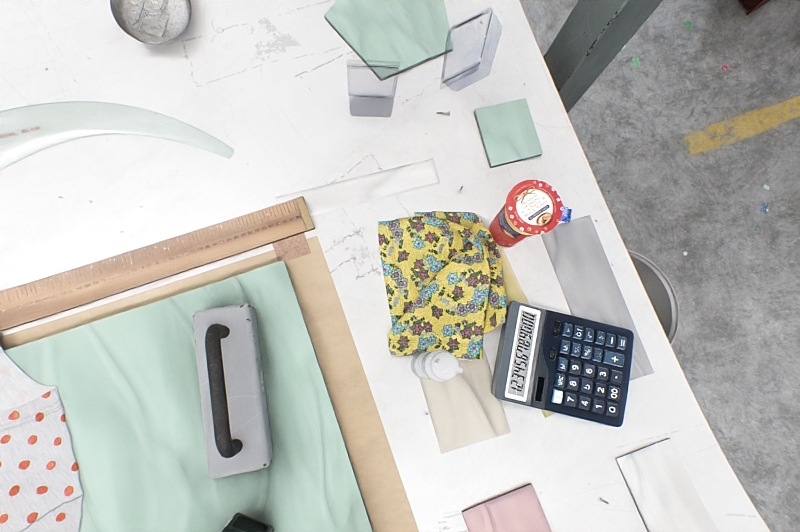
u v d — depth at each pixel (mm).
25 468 587
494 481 636
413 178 698
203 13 720
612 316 681
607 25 752
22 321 629
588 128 1673
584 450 649
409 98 718
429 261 670
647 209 1637
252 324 593
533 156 710
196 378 615
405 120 712
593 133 1671
